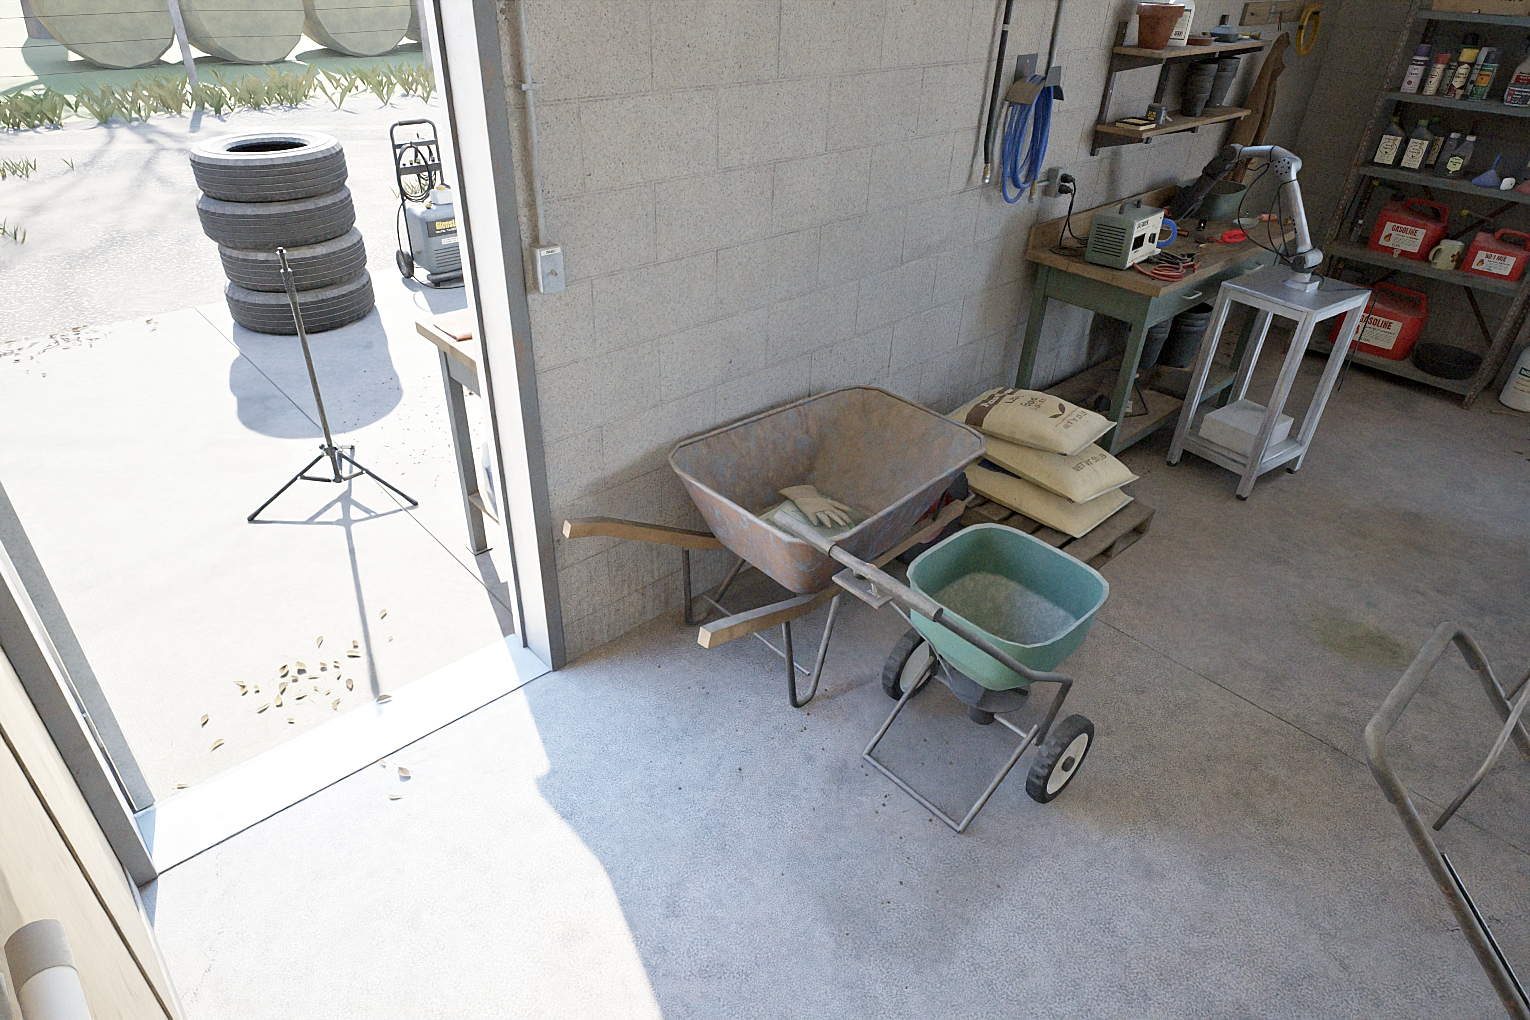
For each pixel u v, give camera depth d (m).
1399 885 2.199
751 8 2.229
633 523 2.570
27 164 7.376
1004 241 3.431
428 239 5.303
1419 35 4.450
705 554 2.995
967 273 3.351
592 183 2.132
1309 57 4.643
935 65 2.767
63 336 4.676
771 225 2.580
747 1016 1.885
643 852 2.207
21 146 8.211
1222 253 3.560
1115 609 3.065
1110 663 2.837
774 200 2.546
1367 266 4.943
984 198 3.226
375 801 2.307
